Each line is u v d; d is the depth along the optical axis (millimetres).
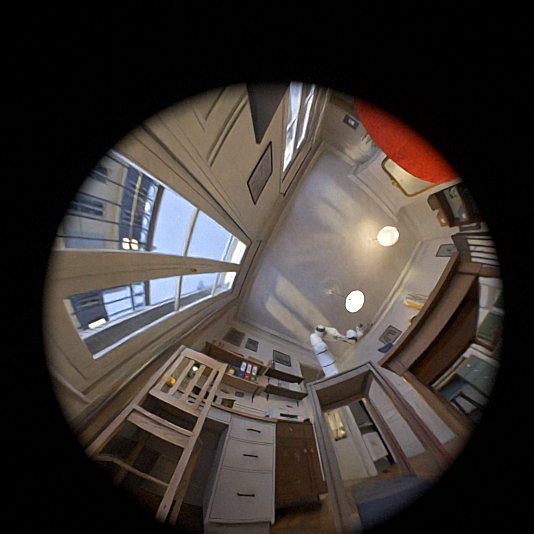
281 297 2608
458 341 310
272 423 780
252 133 333
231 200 649
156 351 605
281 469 529
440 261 1280
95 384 206
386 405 1589
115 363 320
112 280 242
